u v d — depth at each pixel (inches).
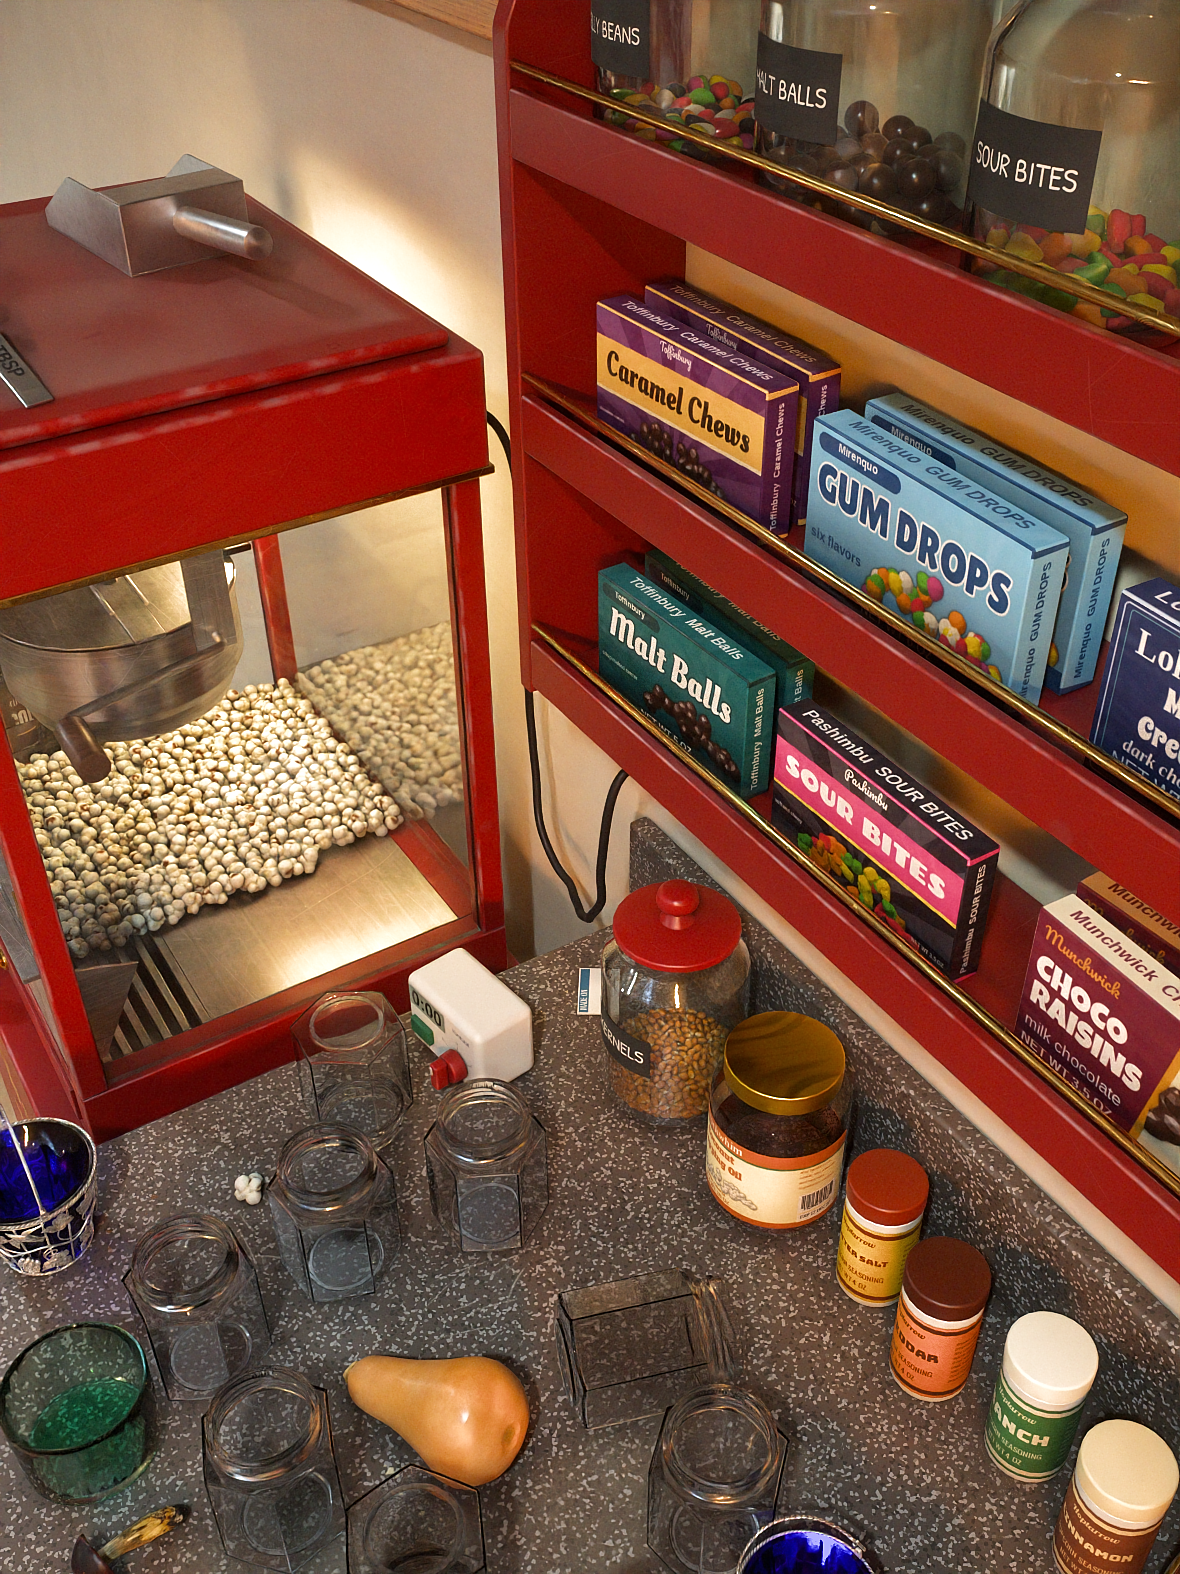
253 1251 40.93
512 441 37.55
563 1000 48.14
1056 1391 33.32
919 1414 37.10
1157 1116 27.24
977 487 26.90
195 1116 44.60
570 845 55.35
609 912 54.36
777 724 36.10
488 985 44.90
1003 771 26.02
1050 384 22.33
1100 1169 27.31
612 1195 42.26
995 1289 39.48
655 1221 41.57
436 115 46.03
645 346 33.16
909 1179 37.68
